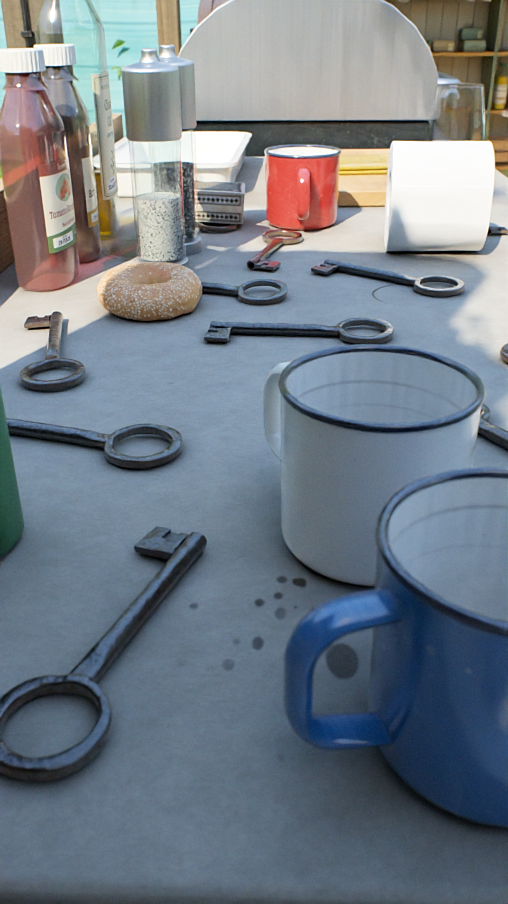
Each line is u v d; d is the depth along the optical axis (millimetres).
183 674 302
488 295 699
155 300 635
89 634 322
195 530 386
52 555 369
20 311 671
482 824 246
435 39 5676
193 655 311
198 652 313
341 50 1371
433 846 240
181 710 287
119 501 410
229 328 611
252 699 291
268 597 342
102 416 496
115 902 230
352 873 232
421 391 376
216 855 238
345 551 335
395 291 711
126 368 562
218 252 830
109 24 7847
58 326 613
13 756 261
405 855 237
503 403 508
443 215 774
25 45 1170
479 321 641
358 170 1103
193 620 329
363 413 391
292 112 1420
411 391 379
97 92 808
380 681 252
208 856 237
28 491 419
